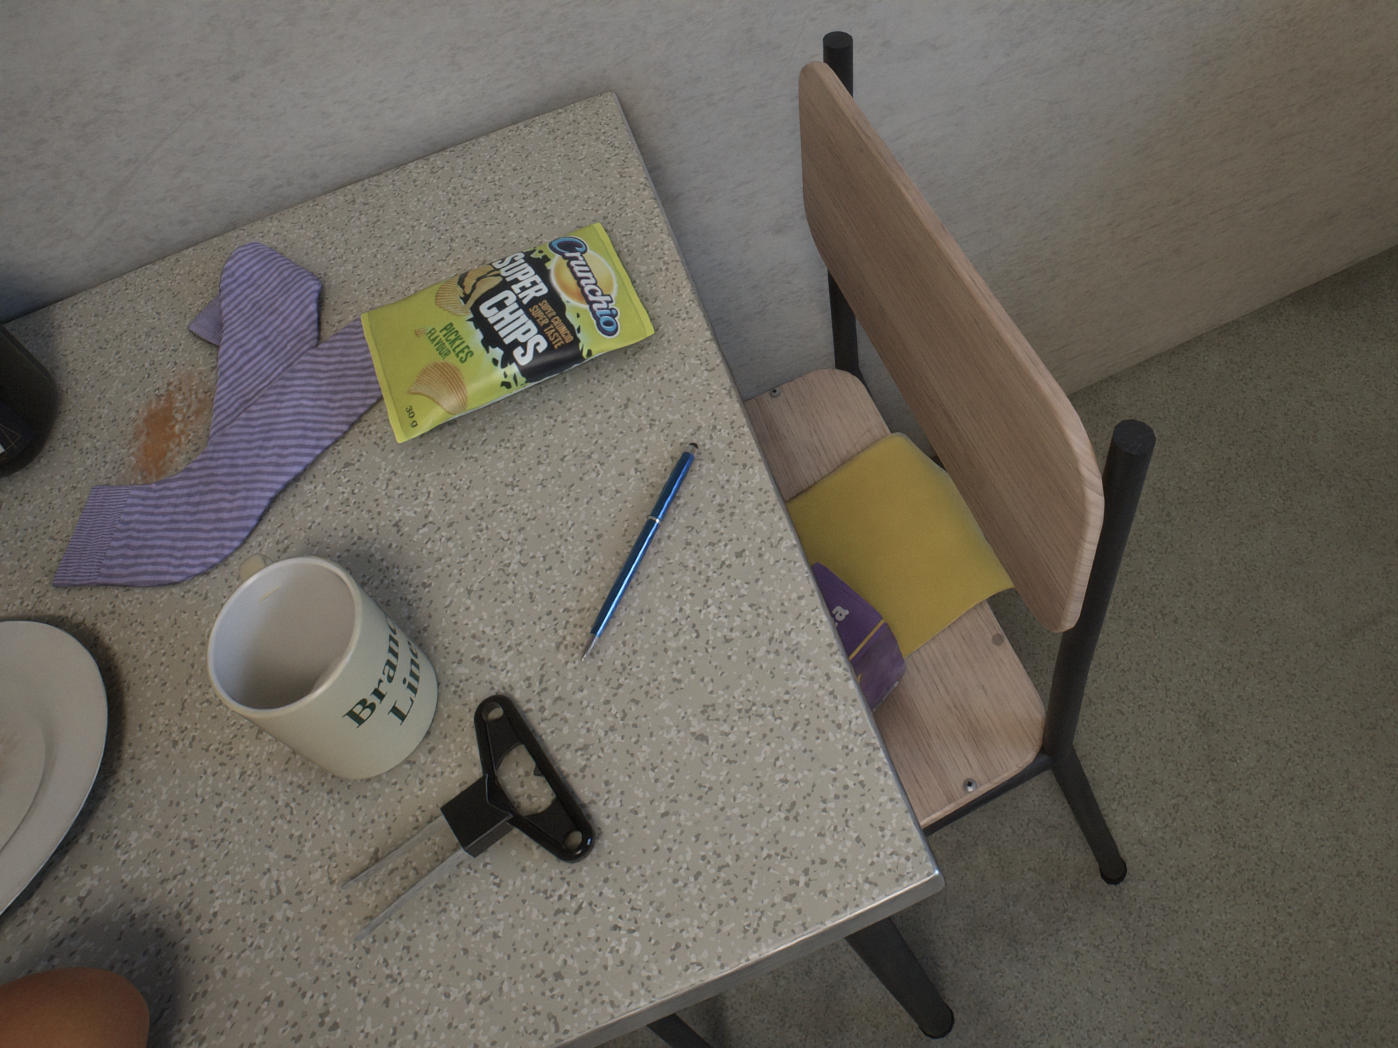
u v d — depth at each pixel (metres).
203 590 0.646
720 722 0.570
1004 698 0.851
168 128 0.801
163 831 0.551
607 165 0.858
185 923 0.521
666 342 0.738
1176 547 1.388
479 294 0.727
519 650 0.606
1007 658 0.871
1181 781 1.207
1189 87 1.244
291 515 0.678
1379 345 1.550
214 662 0.515
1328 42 1.295
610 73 0.930
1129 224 1.359
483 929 0.509
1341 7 1.265
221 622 0.529
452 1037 0.478
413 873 0.529
